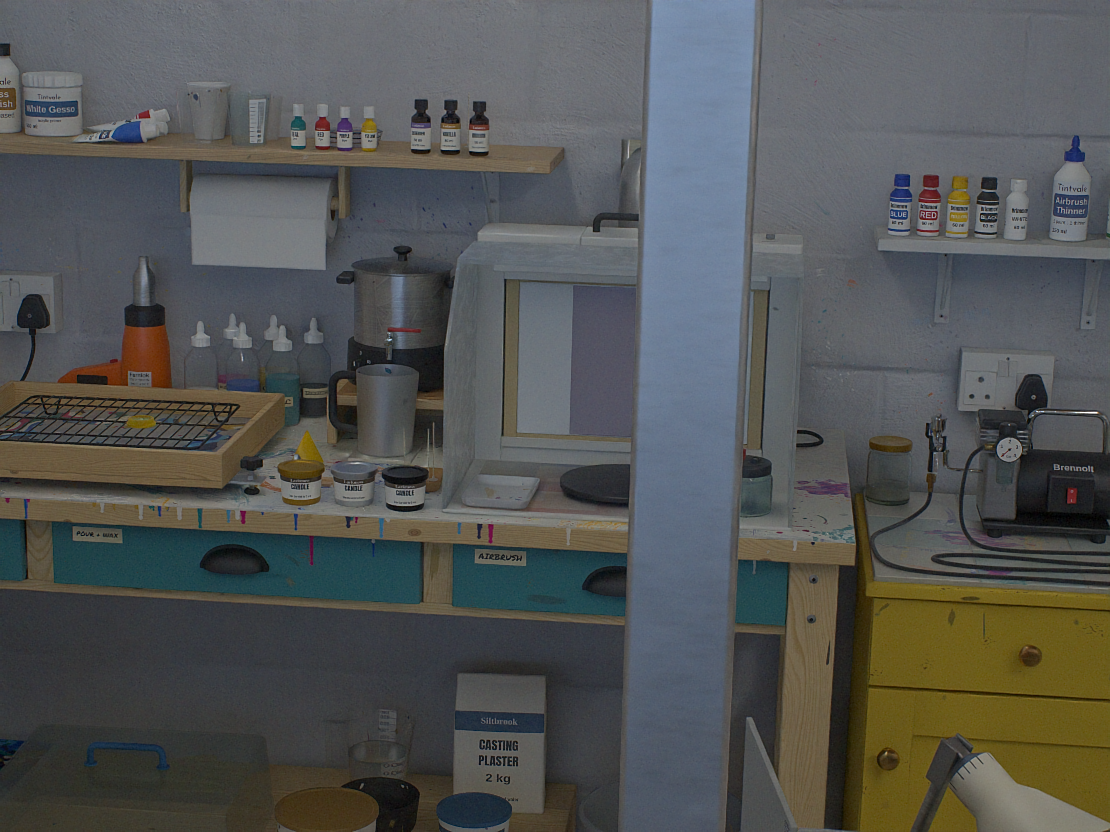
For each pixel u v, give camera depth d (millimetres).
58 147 3368
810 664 3007
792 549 2928
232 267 3606
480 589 3038
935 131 3424
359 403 3265
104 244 3620
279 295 3608
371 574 3051
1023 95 3395
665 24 891
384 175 3540
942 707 3129
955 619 3094
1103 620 3070
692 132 900
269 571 3067
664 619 954
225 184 3445
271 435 3305
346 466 3042
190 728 3820
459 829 3319
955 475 3554
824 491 3162
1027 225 3442
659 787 974
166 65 3535
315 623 3743
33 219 3627
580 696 3723
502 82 3480
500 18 3454
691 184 906
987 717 3125
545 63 3469
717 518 940
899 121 3425
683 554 946
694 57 893
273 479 3154
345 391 3357
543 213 3525
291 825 3194
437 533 2979
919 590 3077
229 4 3500
